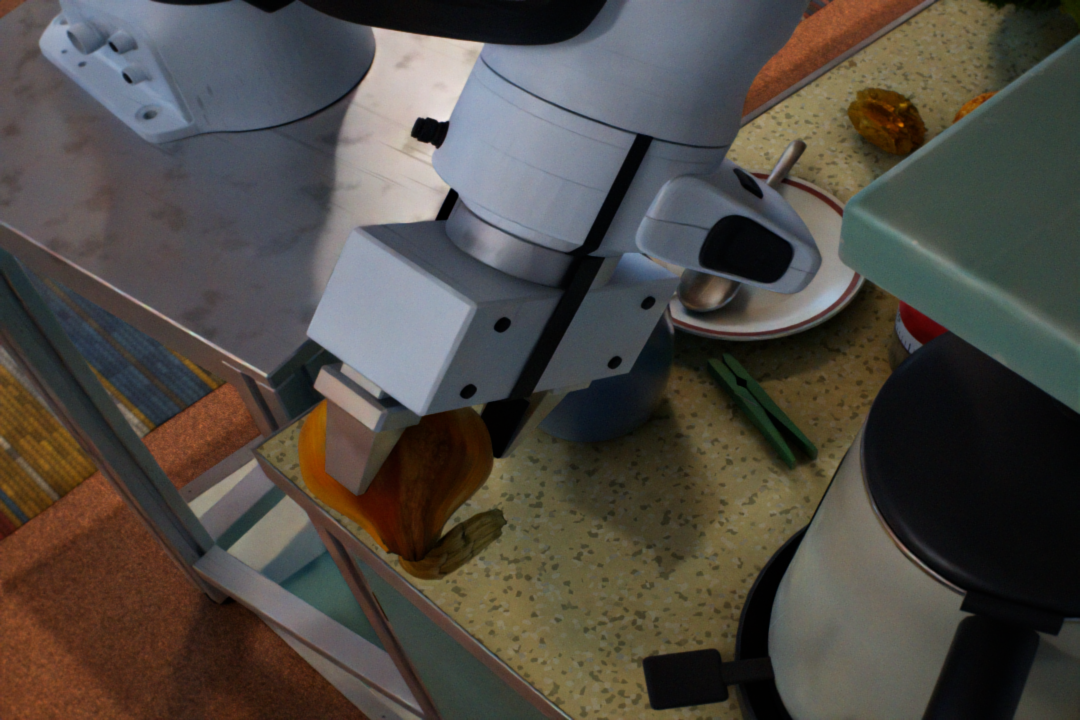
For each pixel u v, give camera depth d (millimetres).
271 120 873
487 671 790
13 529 1718
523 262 496
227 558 1523
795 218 519
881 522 443
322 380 511
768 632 618
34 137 890
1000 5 890
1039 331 241
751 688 615
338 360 818
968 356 465
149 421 1797
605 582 673
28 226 844
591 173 464
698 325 741
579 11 430
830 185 807
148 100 887
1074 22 877
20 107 908
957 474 438
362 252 492
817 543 517
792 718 592
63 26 943
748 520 687
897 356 711
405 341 487
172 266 817
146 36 815
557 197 469
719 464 706
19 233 843
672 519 690
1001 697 412
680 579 671
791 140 829
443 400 491
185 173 859
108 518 1722
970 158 262
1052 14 883
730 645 650
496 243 496
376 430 501
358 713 1555
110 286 812
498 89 468
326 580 1653
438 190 836
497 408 592
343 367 508
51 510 1733
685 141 465
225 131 877
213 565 1519
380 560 687
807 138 830
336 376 508
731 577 670
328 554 1672
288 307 793
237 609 1639
